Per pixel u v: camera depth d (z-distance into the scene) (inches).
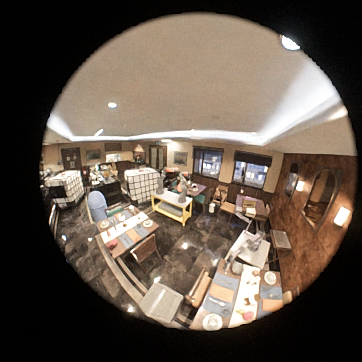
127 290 22.31
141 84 20.32
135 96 27.10
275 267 41.04
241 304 13.91
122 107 34.80
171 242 69.71
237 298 16.72
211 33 6.05
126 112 42.61
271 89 16.95
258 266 30.82
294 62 6.03
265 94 20.22
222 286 22.81
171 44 8.31
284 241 41.92
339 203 15.46
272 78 12.94
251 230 87.89
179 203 88.44
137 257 33.32
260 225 94.43
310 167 43.94
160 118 61.23
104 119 46.70
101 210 56.16
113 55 6.85
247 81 17.25
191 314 17.74
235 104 32.33
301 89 11.26
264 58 8.56
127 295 19.36
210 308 13.85
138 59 10.44
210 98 30.85
